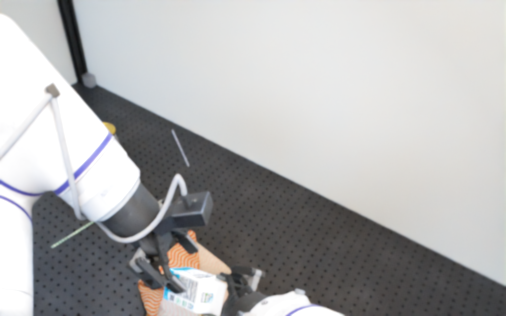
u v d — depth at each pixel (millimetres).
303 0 617
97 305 708
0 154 256
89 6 945
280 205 884
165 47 883
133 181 346
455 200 702
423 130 647
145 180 920
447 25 523
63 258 771
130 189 344
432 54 558
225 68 817
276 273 767
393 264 791
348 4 580
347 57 639
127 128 1044
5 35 254
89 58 1102
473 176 649
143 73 999
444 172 677
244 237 821
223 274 492
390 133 688
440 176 687
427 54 562
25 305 288
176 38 843
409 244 825
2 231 297
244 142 947
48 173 312
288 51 698
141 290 720
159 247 403
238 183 925
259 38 716
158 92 1017
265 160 946
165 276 413
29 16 926
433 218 760
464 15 504
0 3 851
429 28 538
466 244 755
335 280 761
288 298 329
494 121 570
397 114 655
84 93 1142
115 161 328
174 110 1029
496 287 765
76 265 762
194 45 825
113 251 786
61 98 286
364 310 724
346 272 774
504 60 511
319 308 290
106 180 325
